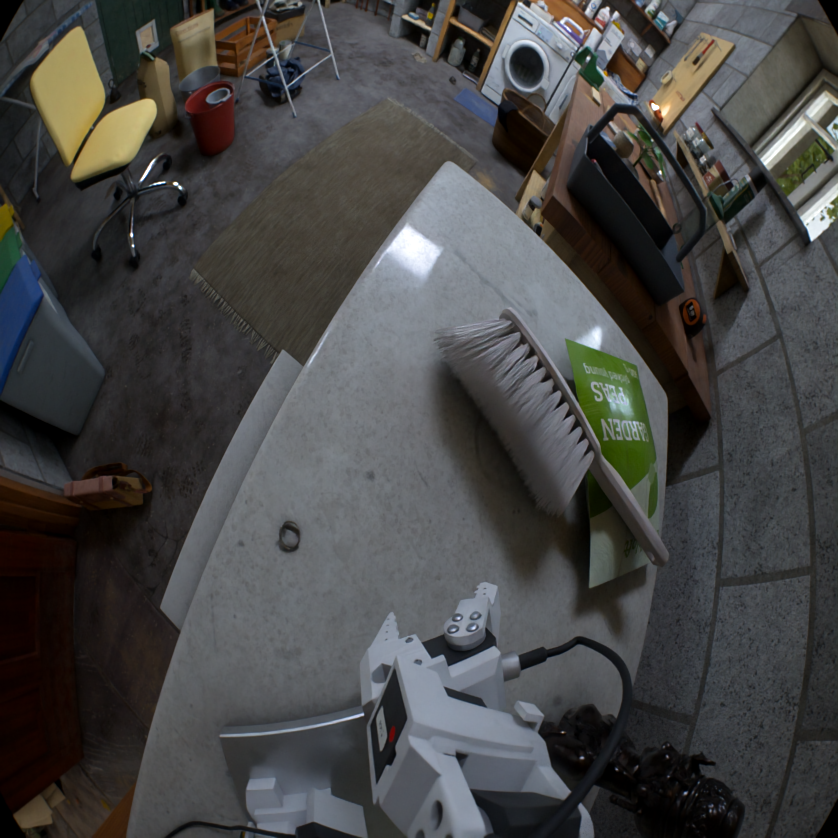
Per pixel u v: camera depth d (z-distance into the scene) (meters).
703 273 0.660
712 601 0.362
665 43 1.220
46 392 0.486
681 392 0.540
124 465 0.775
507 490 0.317
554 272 0.437
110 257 0.906
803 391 0.257
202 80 1.133
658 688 0.389
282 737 0.180
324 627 0.231
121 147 0.604
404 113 1.743
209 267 1.085
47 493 0.478
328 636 0.230
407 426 0.299
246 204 1.217
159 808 0.114
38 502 0.419
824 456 0.184
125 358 0.873
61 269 0.760
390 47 2.045
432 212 0.383
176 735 0.153
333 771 0.184
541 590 0.302
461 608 0.148
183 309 1.012
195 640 0.189
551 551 0.317
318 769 0.181
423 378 0.317
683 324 0.551
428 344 0.329
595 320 0.445
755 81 0.369
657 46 1.293
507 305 0.381
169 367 0.945
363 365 0.300
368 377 0.299
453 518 0.291
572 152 0.555
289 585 0.231
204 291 1.060
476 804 0.051
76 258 0.813
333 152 1.450
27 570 0.321
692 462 0.548
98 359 0.814
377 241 1.378
